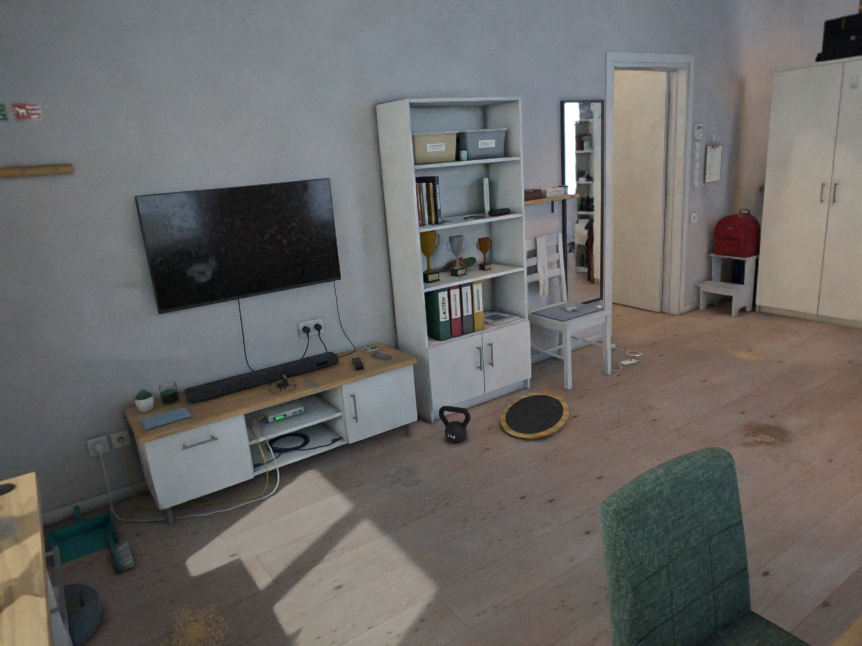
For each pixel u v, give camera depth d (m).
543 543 2.490
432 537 2.582
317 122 3.262
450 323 3.633
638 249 5.614
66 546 2.707
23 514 1.556
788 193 4.930
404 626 2.108
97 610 2.203
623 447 3.210
